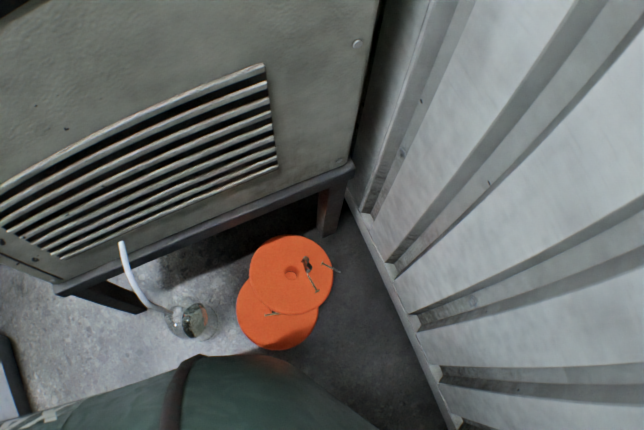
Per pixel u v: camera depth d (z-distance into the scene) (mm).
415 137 434
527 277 342
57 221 338
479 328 443
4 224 295
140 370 727
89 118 251
